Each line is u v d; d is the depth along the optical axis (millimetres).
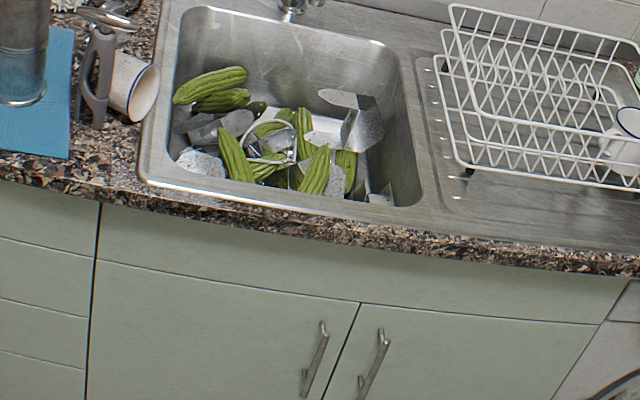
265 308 1390
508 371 1574
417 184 1439
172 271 1320
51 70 1317
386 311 1436
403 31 1759
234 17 1622
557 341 1551
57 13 1435
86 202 1227
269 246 1323
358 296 1408
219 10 1611
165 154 1273
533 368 1582
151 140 1284
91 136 1245
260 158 1462
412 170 1474
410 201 1448
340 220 1299
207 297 1359
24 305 1314
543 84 1787
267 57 1671
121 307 1344
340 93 1608
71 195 1216
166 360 1424
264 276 1353
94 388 1442
